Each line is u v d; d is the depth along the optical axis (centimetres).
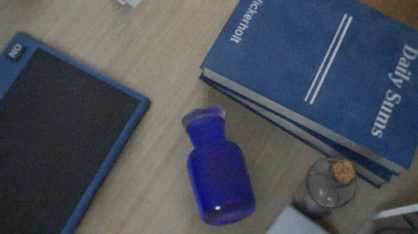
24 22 60.9
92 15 61.7
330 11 56.7
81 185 53.2
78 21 61.3
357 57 54.8
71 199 52.6
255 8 56.3
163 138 56.7
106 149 54.7
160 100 58.3
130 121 56.0
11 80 57.0
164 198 54.4
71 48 60.0
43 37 60.3
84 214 53.2
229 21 55.5
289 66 54.0
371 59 54.9
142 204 54.0
